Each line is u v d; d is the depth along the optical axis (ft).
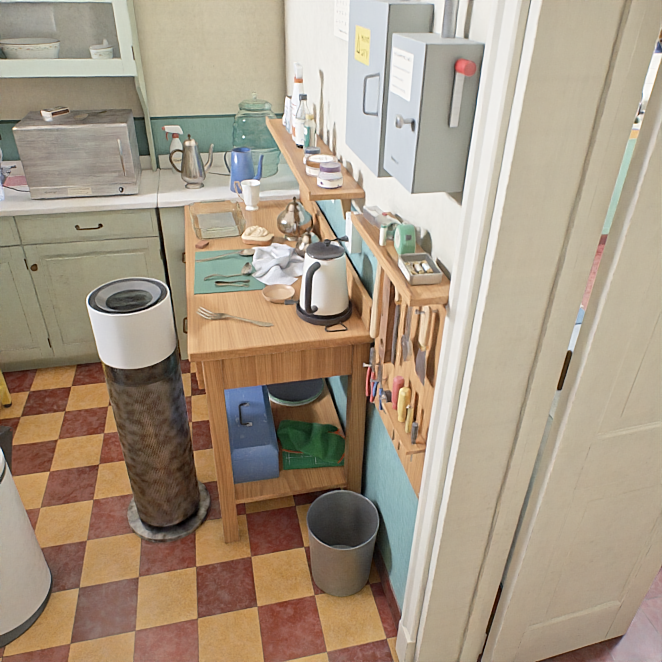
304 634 6.016
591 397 3.808
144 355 5.660
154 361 5.757
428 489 4.519
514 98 2.834
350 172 6.104
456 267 3.503
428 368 4.246
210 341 5.491
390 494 5.858
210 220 8.052
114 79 9.084
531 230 3.174
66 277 8.898
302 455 7.204
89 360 9.987
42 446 8.269
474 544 4.666
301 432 7.460
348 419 6.397
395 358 5.019
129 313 5.460
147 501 6.755
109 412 8.925
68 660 5.741
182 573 6.589
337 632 6.041
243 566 6.681
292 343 5.518
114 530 7.071
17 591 5.806
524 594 4.984
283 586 6.477
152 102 9.381
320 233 7.553
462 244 3.409
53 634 5.961
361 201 5.796
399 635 5.687
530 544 4.574
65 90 9.012
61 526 7.103
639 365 3.795
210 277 6.591
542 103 2.797
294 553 6.845
